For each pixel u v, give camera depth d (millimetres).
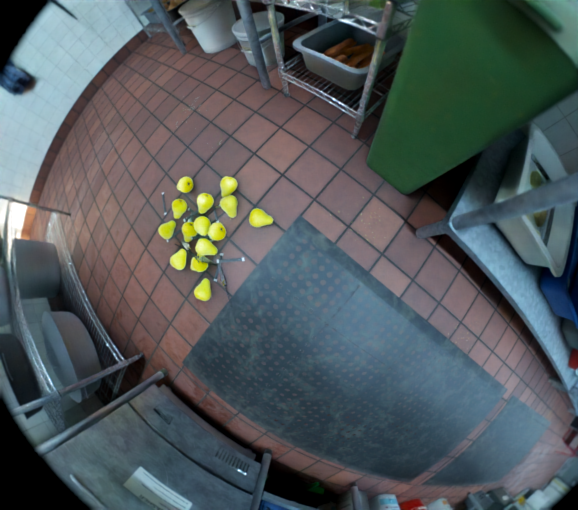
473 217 394
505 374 646
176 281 703
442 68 232
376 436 615
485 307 694
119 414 287
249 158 764
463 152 360
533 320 453
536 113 162
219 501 224
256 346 679
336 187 748
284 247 714
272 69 826
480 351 669
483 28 121
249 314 684
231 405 639
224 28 714
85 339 438
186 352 668
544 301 460
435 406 631
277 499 338
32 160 514
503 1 64
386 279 710
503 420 588
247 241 724
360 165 759
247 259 716
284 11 778
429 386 646
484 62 167
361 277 704
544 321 450
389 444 614
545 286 429
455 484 512
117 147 784
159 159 766
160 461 248
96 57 615
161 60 872
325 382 654
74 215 736
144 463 197
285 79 671
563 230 367
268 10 366
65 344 313
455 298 700
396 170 632
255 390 646
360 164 760
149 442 286
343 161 761
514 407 605
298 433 619
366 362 673
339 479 578
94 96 873
